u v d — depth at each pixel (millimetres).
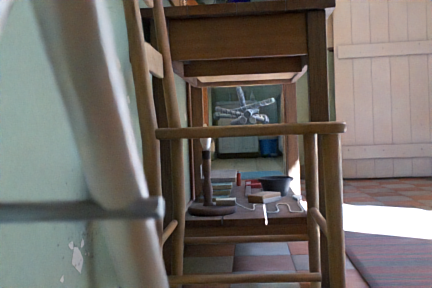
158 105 1484
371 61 4152
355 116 4179
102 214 230
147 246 252
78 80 186
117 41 1222
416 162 4125
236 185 2306
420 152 4100
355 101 4176
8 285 638
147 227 246
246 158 7582
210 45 1485
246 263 1764
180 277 1001
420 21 4094
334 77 4337
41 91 763
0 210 233
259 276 990
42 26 176
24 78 707
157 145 996
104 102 195
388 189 3524
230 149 7570
